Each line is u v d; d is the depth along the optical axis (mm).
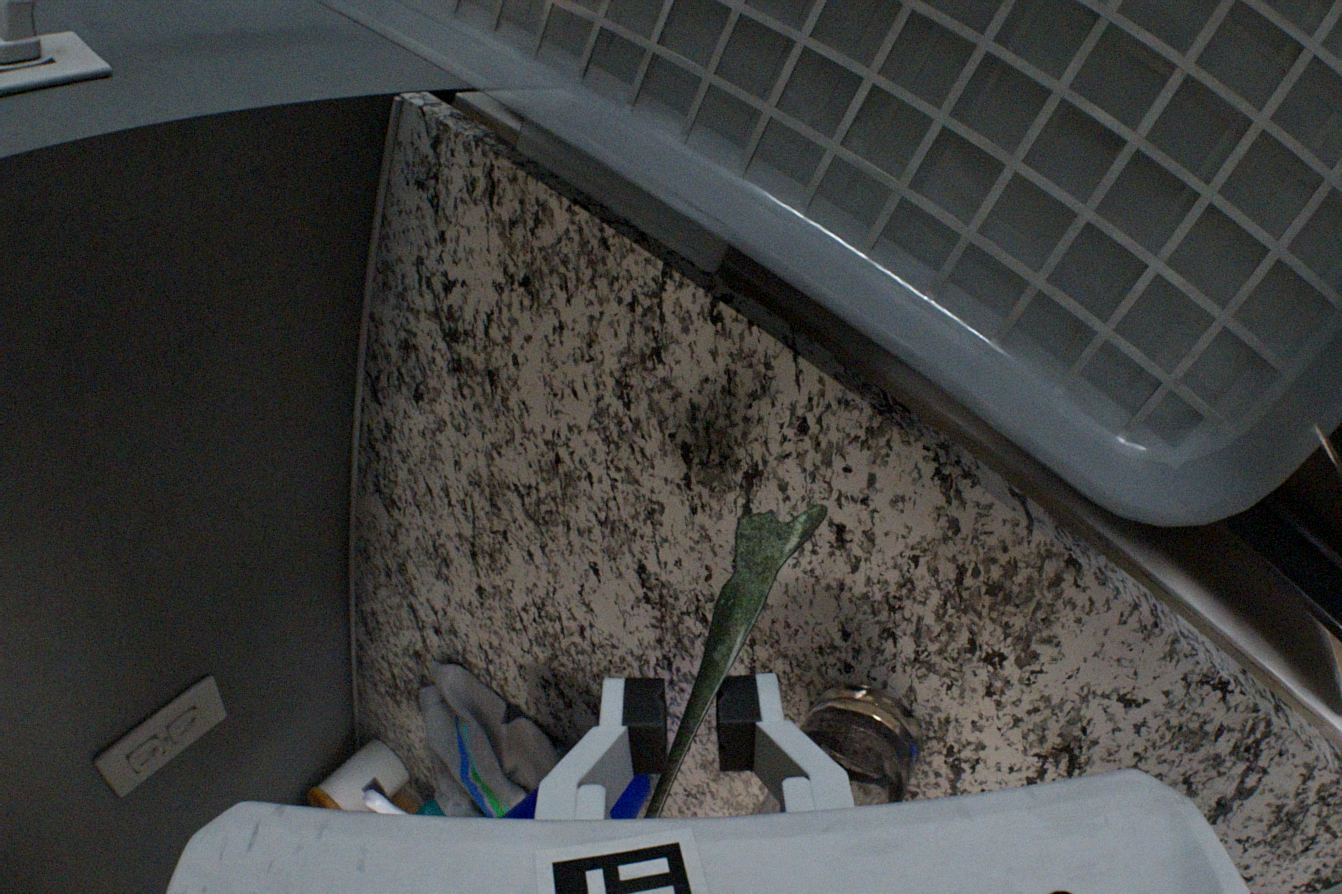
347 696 687
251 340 331
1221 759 277
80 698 328
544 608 443
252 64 277
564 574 417
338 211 333
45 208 187
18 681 274
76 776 348
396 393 418
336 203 328
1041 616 288
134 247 235
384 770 699
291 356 366
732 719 154
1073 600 278
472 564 460
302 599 516
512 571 441
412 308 377
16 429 220
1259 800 276
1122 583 274
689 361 310
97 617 317
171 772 455
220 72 259
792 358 288
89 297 227
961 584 299
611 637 424
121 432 280
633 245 296
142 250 240
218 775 524
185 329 286
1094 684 291
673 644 400
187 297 277
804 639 354
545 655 468
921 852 115
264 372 353
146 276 249
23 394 217
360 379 428
